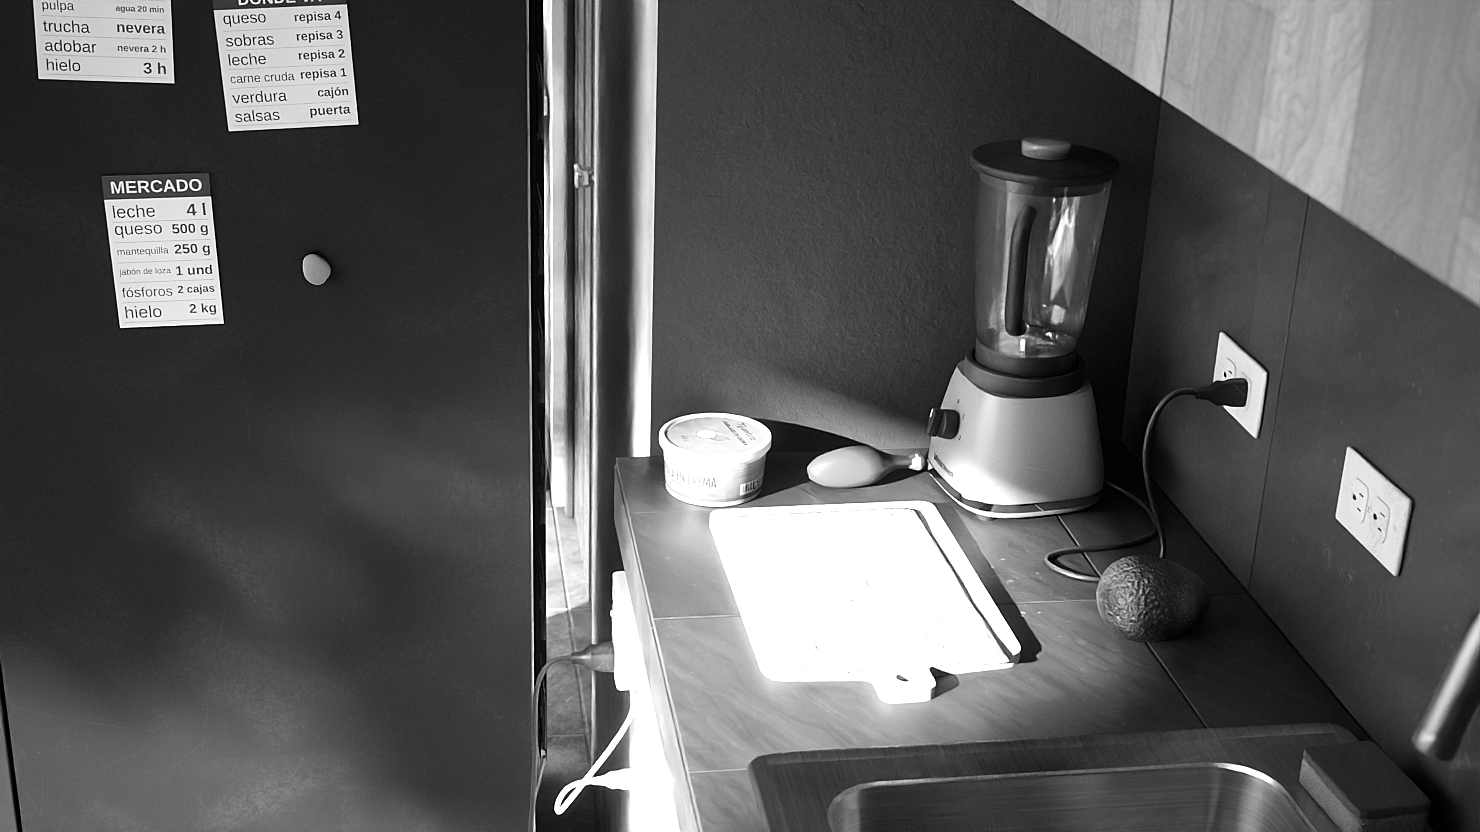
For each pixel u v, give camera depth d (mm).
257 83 2002
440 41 2016
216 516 2182
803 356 2126
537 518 2352
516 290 2134
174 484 2159
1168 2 1174
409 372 2151
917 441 2188
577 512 4000
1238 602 1863
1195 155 1983
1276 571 1816
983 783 1559
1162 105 2069
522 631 2299
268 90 2006
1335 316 1682
